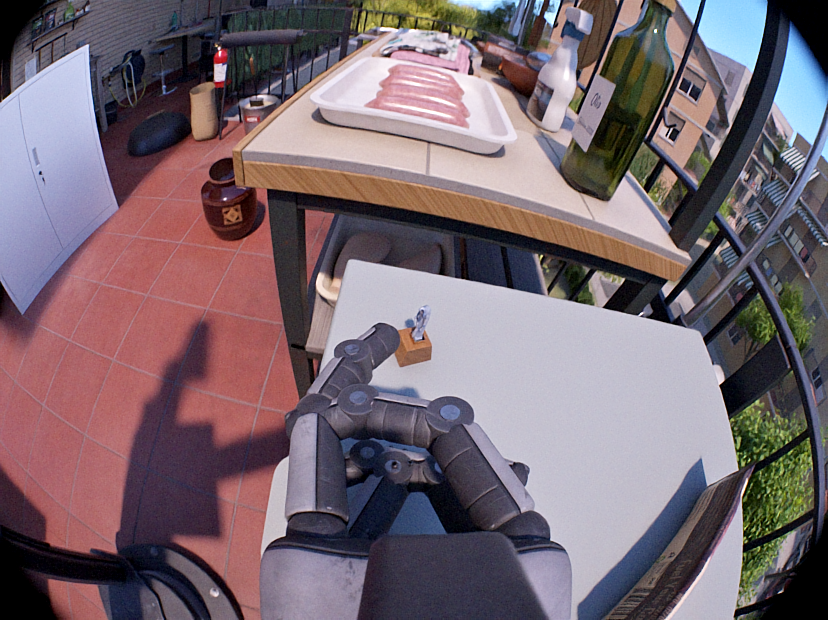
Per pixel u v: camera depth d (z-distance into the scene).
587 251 0.353
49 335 0.868
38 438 0.597
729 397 0.272
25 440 0.549
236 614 0.526
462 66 0.578
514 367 0.235
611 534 0.160
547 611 0.054
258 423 0.963
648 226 0.356
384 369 0.216
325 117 0.340
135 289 1.147
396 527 0.155
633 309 0.438
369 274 0.265
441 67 0.559
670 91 0.282
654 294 0.410
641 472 0.191
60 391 0.762
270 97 2.065
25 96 0.411
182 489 0.756
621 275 0.393
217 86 1.924
